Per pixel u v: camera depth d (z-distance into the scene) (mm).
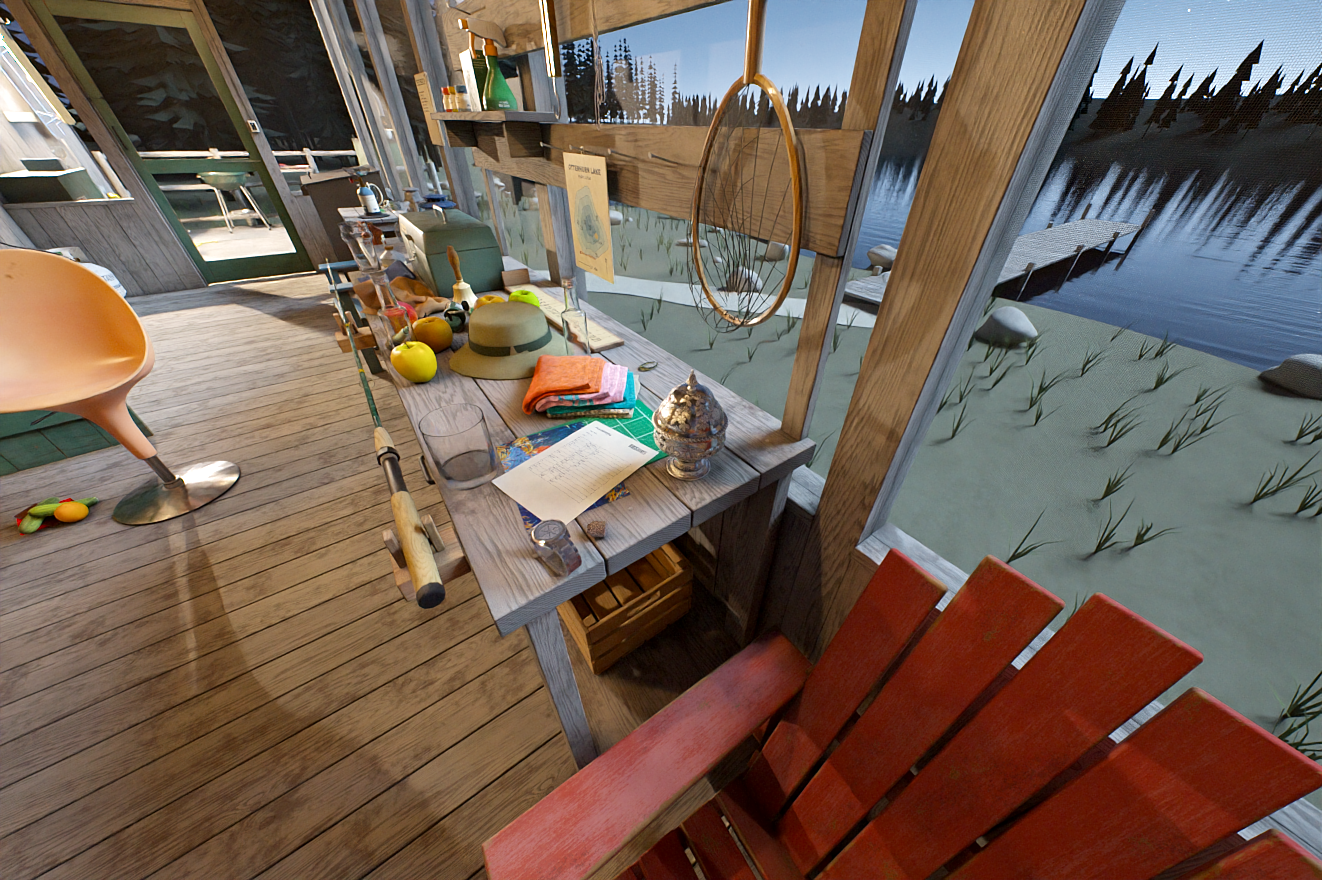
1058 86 372
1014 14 366
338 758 1088
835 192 502
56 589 1457
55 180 3371
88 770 1058
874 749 634
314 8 3630
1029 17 359
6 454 1866
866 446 643
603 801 595
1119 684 421
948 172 442
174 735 1121
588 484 618
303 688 1220
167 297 3804
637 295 5985
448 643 1334
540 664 579
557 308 1182
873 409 611
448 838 971
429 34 1722
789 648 776
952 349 538
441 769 1074
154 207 3636
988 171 416
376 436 649
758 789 835
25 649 1292
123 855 938
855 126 477
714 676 734
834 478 717
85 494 1823
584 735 778
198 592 1458
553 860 547
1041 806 481
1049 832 475
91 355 1586
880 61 436
